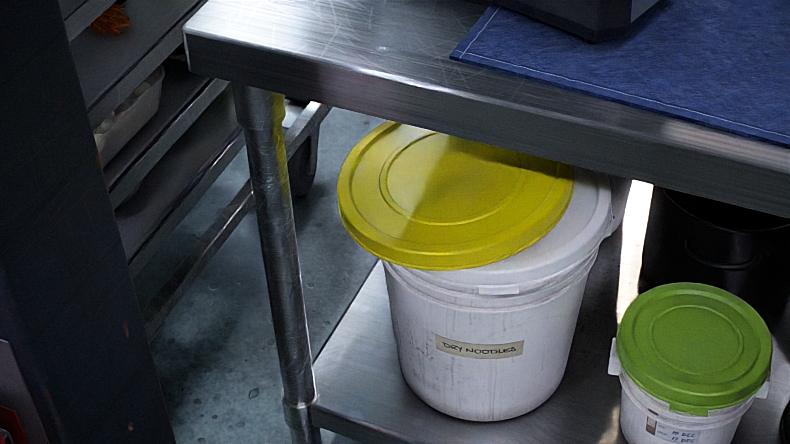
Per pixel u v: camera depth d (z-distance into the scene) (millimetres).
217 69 1012
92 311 988
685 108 886
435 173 1221
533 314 1203
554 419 1343
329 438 1529
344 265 1770
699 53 940
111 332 1027
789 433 1291
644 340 1225
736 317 1244
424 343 1269
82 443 1028
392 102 952
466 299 1176
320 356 1426
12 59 806
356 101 968
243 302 1718
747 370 1188
